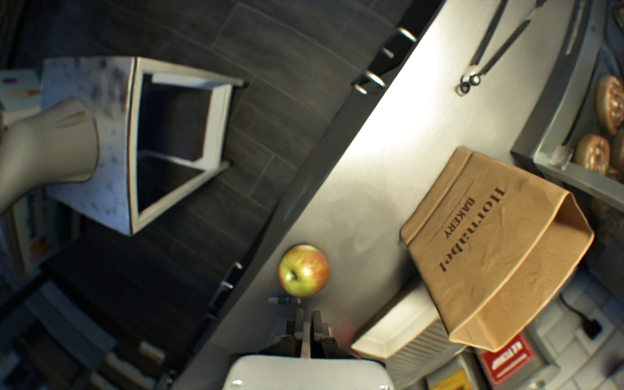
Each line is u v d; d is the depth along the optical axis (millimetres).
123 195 513
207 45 1130
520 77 245
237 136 1281
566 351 252
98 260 1772
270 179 1342
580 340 229
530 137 246
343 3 1007
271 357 130
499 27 227
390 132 296
